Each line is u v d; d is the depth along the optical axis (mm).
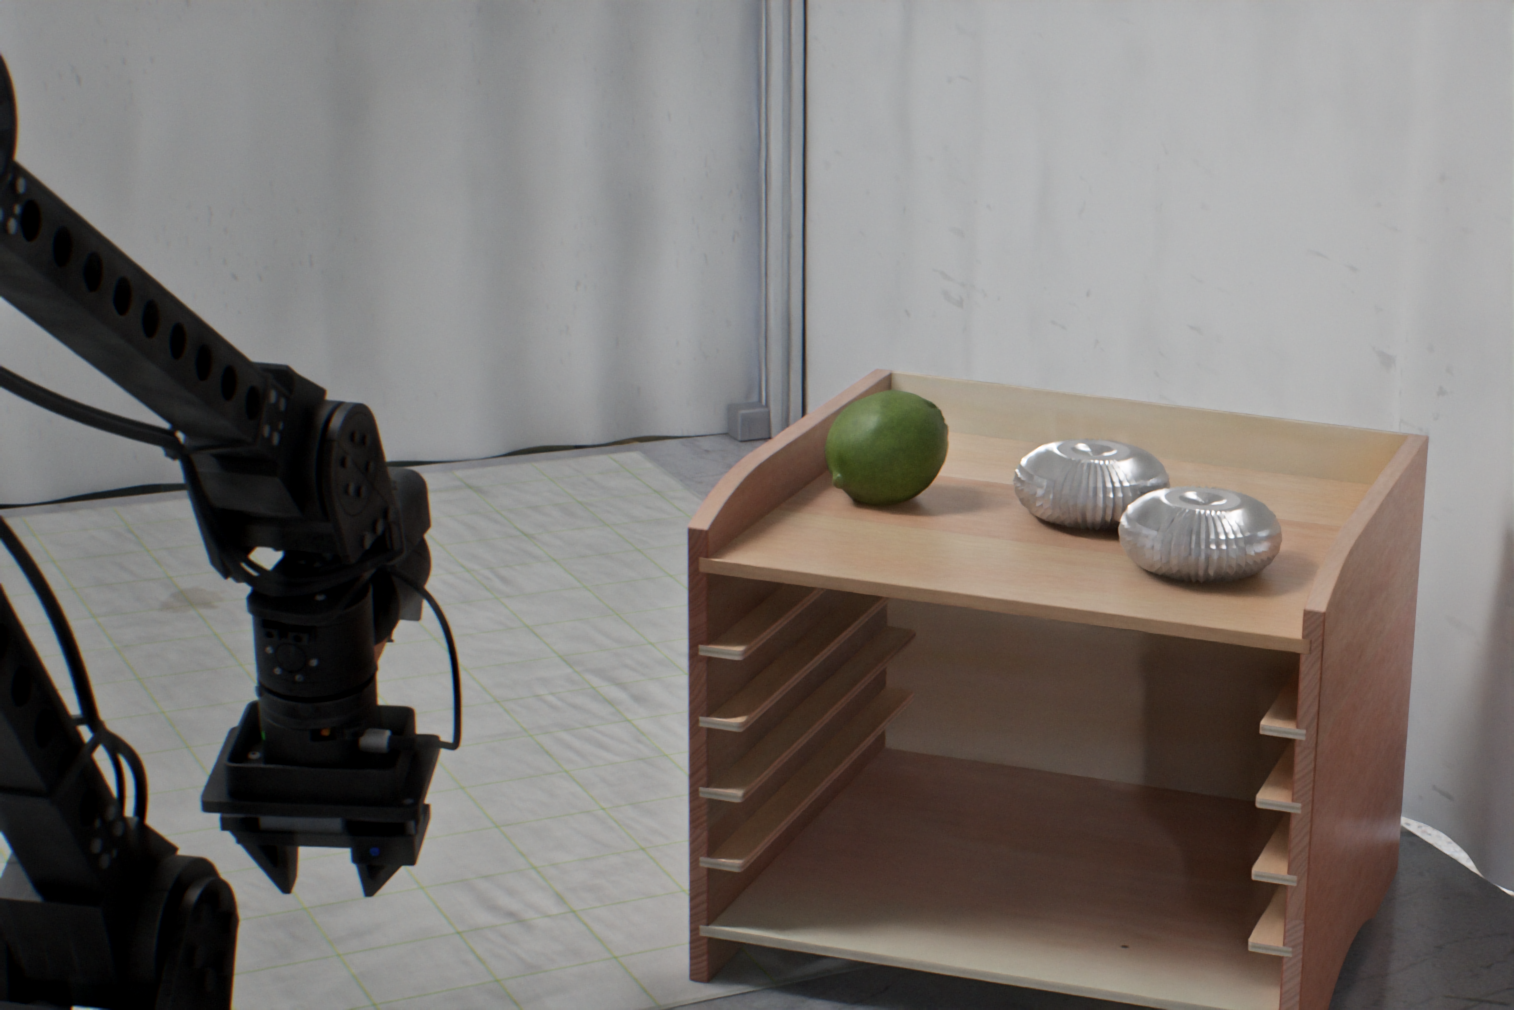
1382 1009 1744
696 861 1699
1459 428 1914
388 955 1730
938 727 1963
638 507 2528
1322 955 1694
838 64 2618
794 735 1765
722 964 1738
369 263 2548
